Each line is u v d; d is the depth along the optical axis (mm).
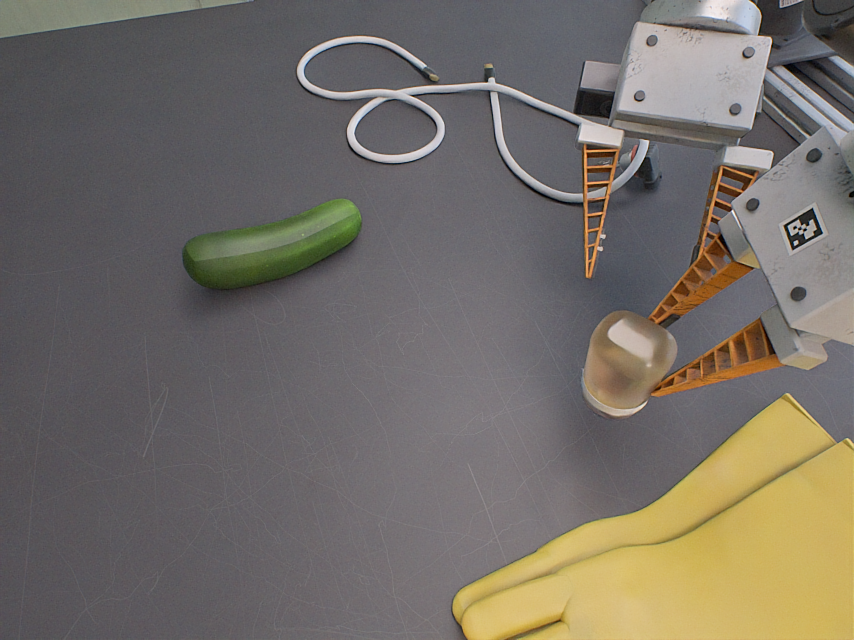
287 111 645
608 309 461
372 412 411
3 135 633
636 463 382
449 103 645
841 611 313
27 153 612
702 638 305
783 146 580
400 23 762
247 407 416
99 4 1377
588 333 447
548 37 728
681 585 321
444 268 493
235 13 794
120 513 372
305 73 693
